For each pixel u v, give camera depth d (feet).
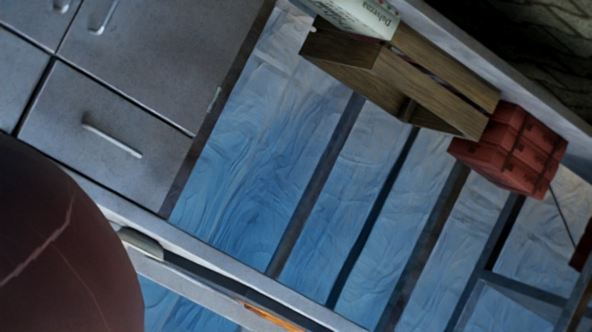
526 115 12.493
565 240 16.582
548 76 13.832
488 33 13.414
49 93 9.521
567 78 13.593
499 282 14.363
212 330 14.217
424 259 14.072
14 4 9.281
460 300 14.595
